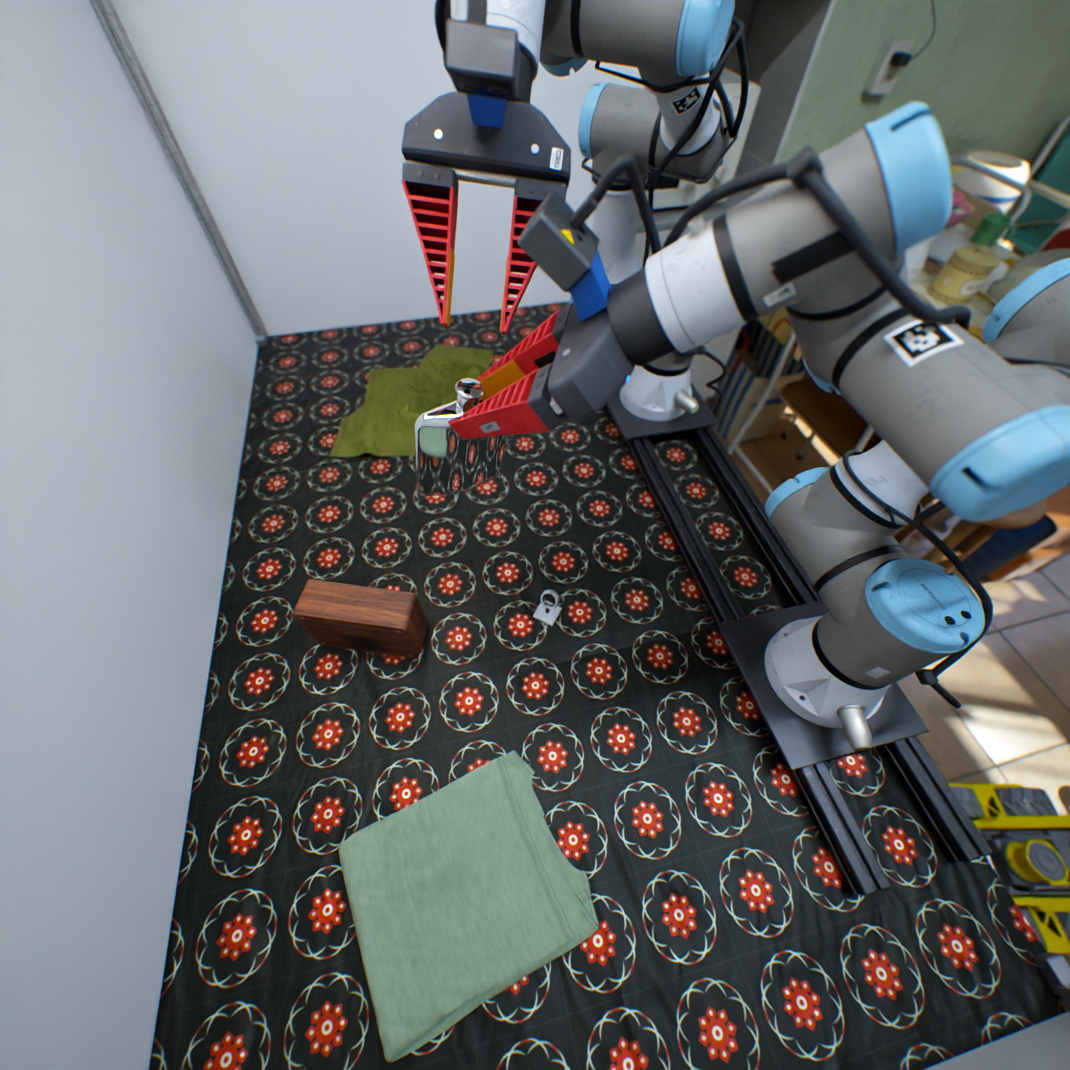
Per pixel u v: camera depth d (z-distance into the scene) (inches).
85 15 24.45
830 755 21.34
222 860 20.00
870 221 9.11
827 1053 16.97
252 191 33.56
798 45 47.33
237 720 23.24
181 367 27.49
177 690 21.81
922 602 16.76
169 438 24.93
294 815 20.97
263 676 24.50
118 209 24.18
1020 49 61.41
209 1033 17.07
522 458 33.67
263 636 25.76
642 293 11.60
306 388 37.79
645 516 30.81
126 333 22.95
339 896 19.36
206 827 20.67
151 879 18.22
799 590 26.46
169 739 20.67
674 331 11.58
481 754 22.50
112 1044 15.34
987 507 9.55
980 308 50.20
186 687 22.50
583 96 33.62
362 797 21.41
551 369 12.42
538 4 13.33
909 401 10.22
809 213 9.42
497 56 11.23
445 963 17.95
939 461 9.76
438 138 13.95
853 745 20.01
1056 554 60.01
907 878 19.94
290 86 29.86
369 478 32.40
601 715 23.59
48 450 17.15
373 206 35.94
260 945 18.46
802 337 12.38
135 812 18.05
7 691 14.09
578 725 23.31
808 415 57.70
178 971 18.00
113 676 18.21
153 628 20.97
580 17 15.20
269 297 39.32
